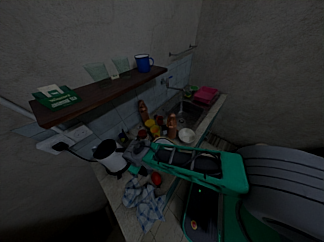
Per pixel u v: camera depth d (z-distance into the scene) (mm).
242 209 412
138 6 550
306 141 1072
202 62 1195
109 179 623
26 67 378
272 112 1070
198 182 209
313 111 924
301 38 763
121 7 497
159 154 263
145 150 275
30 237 696
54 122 321
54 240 850
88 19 432
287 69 858
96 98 401
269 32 810
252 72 975
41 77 405
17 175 497
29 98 409
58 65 420
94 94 427
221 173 169
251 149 168
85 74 489
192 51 1174
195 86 1345
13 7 336
